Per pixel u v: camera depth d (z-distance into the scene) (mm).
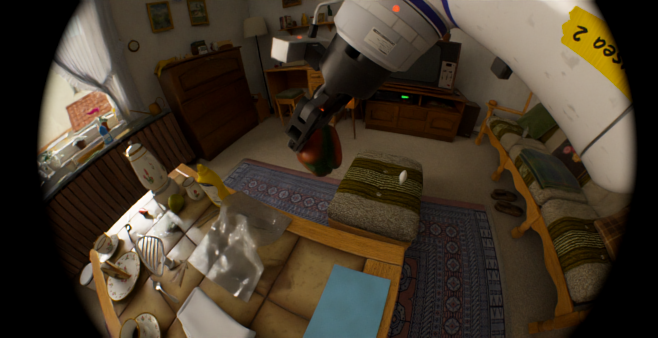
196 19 1357
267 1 1869
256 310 290
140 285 259
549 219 510
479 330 440
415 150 1695
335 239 453
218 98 1653
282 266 389
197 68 1317
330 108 192
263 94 2899
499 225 898
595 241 258
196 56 1249
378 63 138
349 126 2174
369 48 123
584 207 411
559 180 566
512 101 1541
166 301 253
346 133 2034
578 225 361
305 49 176
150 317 192
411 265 812
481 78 1591
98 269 229
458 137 1866
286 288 341
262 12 1997
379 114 1909
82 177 531
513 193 1044
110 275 213
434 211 1087
